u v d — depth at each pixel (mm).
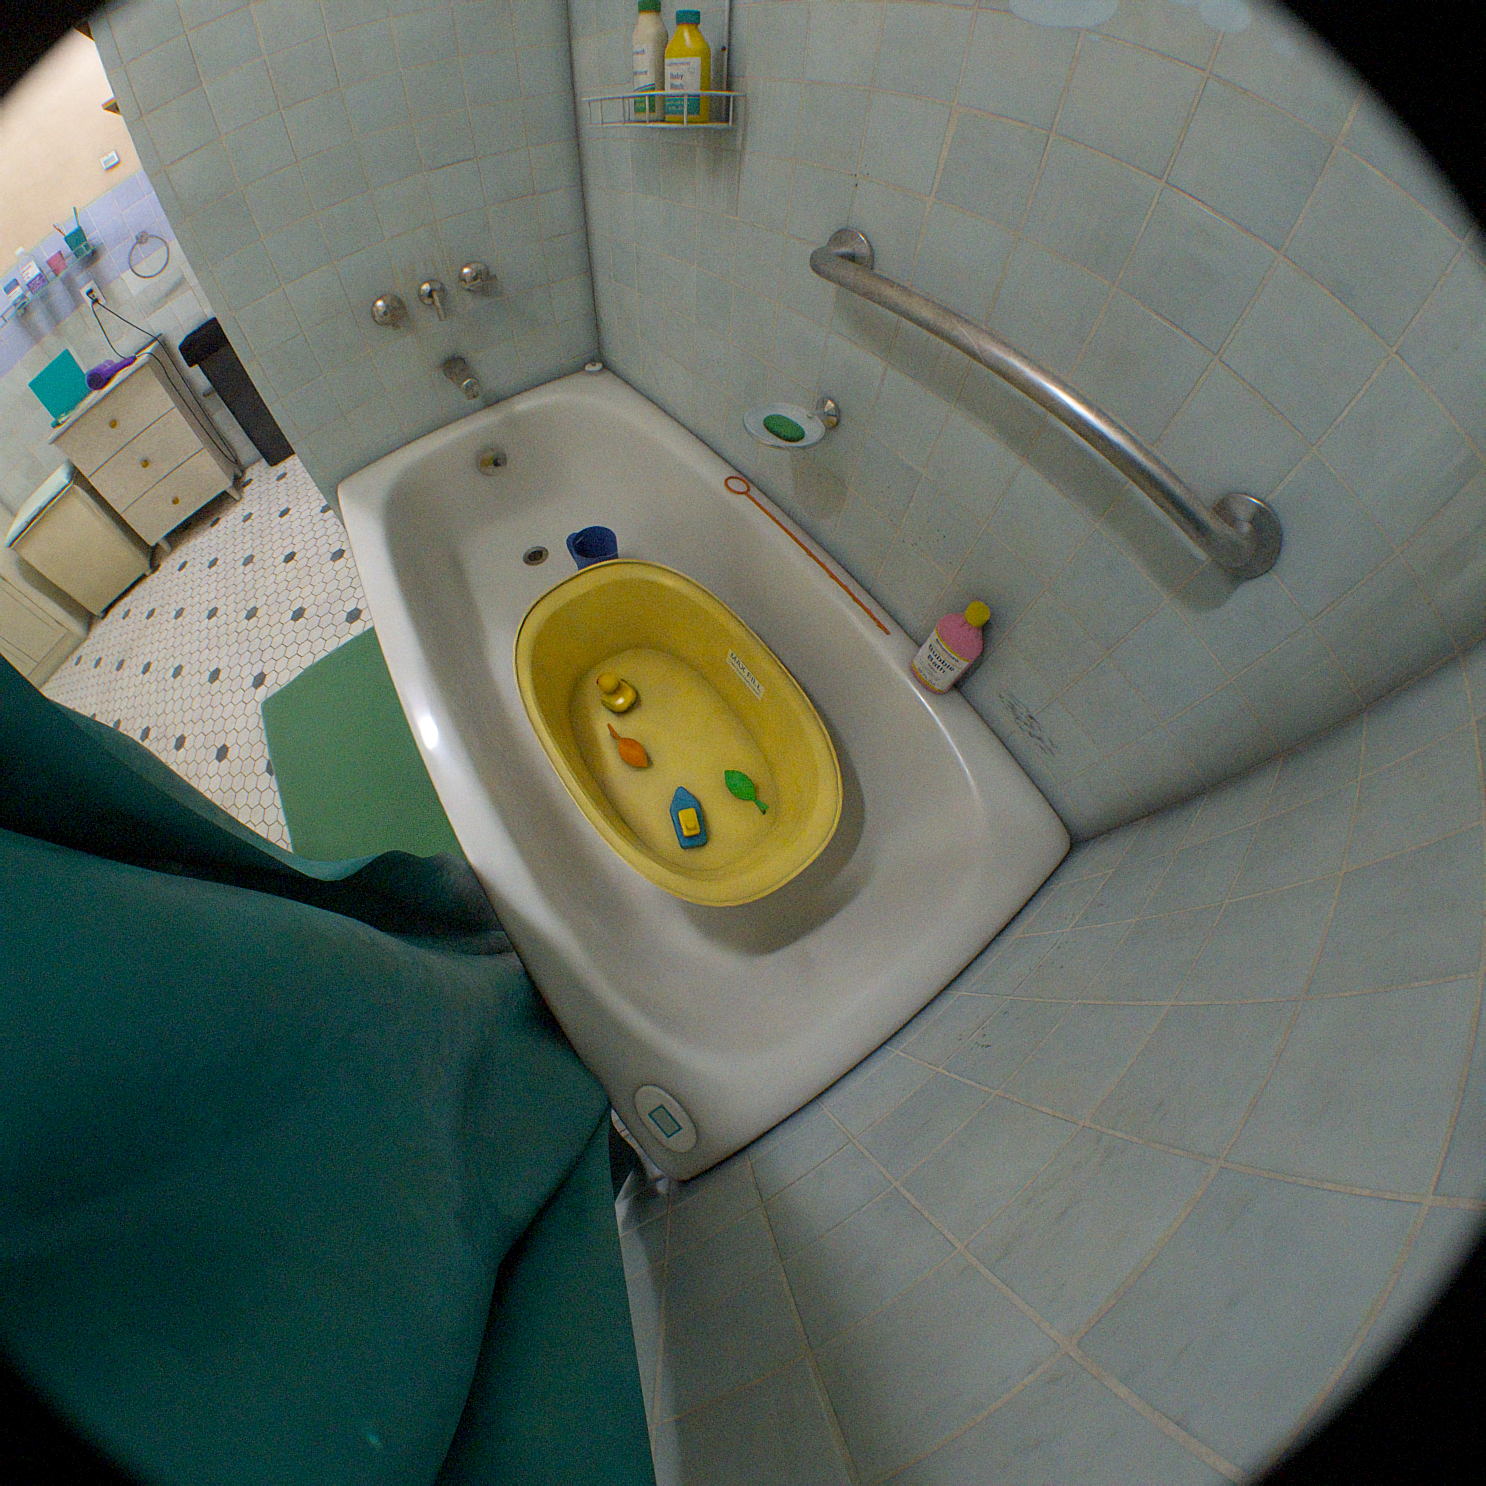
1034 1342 95
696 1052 556
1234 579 303
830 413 648
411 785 1082
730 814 992
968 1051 399
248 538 1460
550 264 842
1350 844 165
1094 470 384
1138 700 466
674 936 891
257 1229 75
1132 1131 172
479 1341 99
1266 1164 86
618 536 1286
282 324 611
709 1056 553
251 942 116
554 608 955
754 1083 531
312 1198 100
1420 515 115
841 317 529
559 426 1146
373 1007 175
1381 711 190
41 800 82
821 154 365
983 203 288
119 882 80
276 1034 114
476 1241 146
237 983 102
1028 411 410
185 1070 74
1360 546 176
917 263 394
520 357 1009
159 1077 65
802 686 1013
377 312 710
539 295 896
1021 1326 108
